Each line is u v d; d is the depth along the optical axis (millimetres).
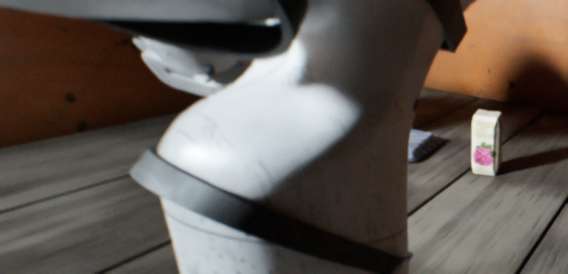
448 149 891
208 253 243
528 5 1127
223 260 243
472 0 292
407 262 317
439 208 682
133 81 870
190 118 247
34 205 624
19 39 749
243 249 240
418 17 247
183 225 242
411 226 632
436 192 728
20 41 750
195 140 235
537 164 862
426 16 249
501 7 1148
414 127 985
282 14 201
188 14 208
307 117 240
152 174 232
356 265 264
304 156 233
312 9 231
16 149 750
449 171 801
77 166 718
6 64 742
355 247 259
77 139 796
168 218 251
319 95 245
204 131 237
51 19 772
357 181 249
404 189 291
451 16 268
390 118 253
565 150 940
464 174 807
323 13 235
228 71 736
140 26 233
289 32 210
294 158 231
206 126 238
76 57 802
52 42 777
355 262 263
